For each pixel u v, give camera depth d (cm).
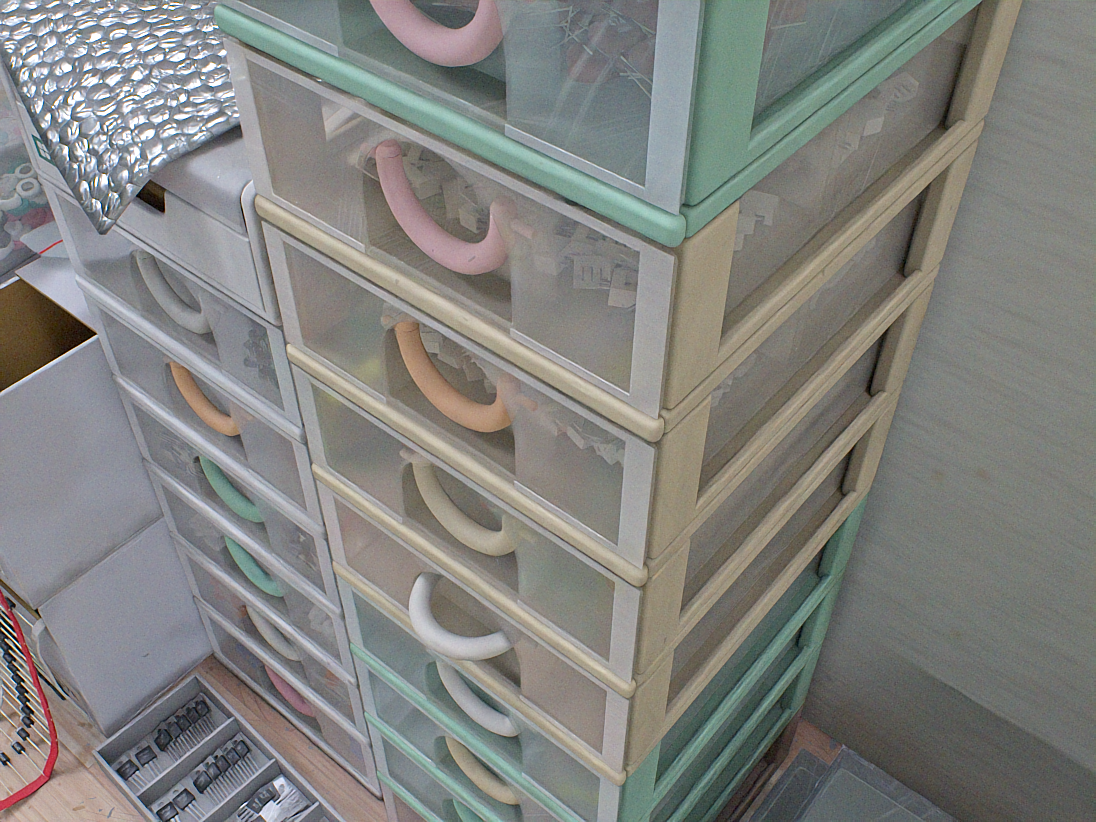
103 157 40.4
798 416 38.3
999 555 54.8
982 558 55.6
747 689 52.2
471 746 50.4
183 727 70.9
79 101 41.7
